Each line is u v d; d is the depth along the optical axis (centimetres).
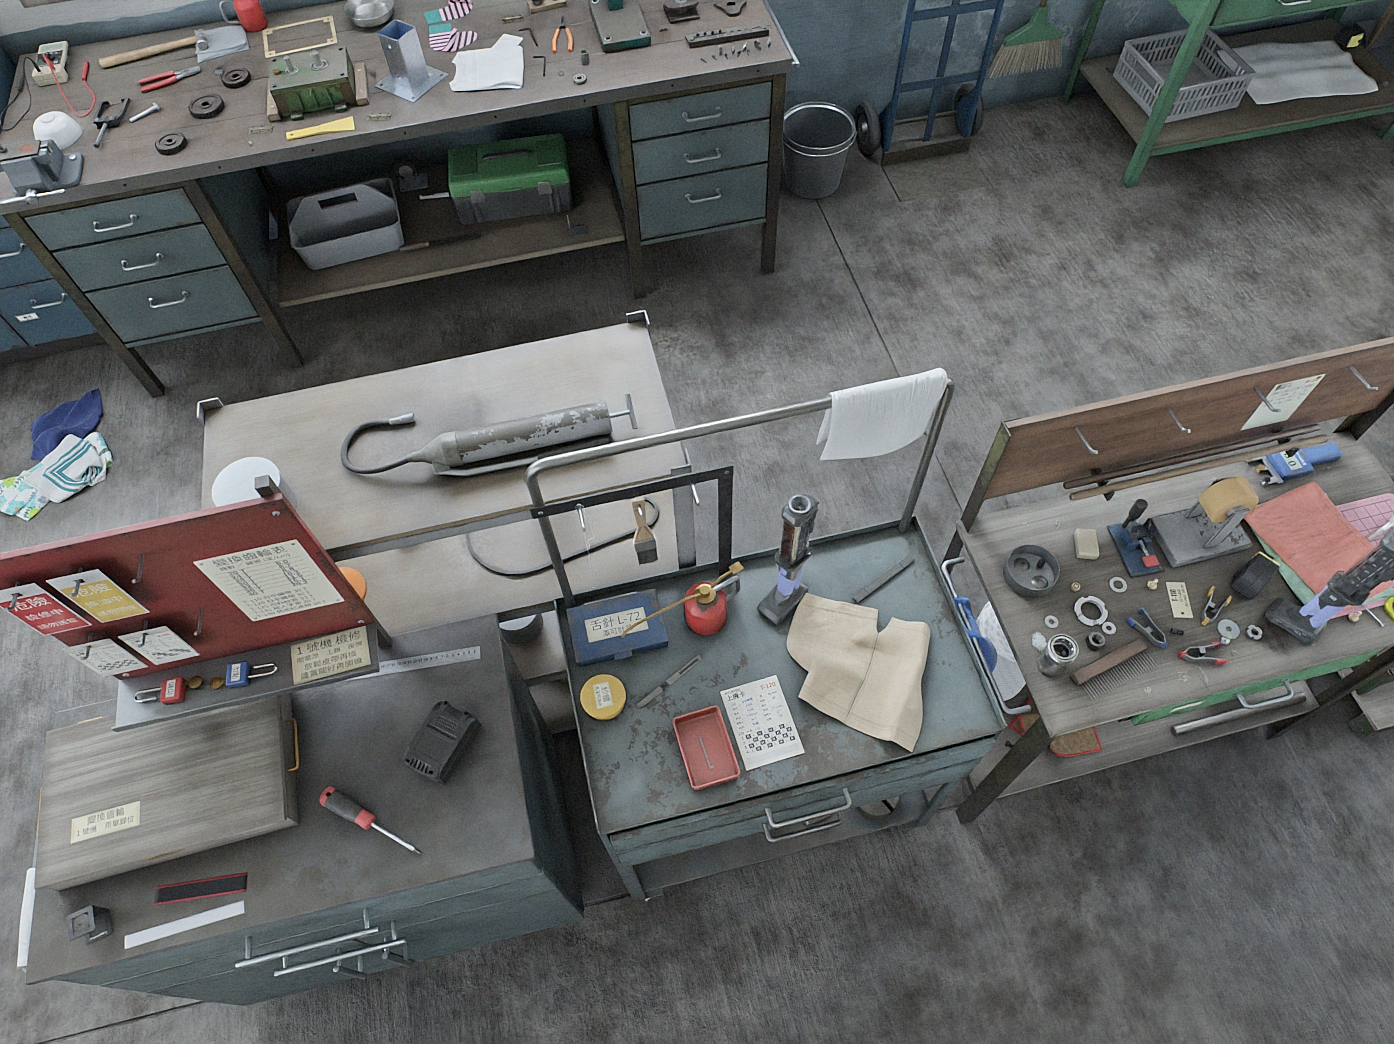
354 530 151.9
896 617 177.4
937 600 179.0
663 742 165.9
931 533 283.2
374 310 336.4
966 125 364.2
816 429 304.3
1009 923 226.2
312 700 171.3
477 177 312.1
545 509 147.6
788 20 333.9
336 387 167.5
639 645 172.9
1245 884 229.3
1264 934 223.3
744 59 268.0
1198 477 197.8
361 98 259.7
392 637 177.6
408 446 160.3
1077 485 183.1
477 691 171.6
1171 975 219.2
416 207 331.4
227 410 165.4
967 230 350.5
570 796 244.8
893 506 288.5
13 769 251.5
